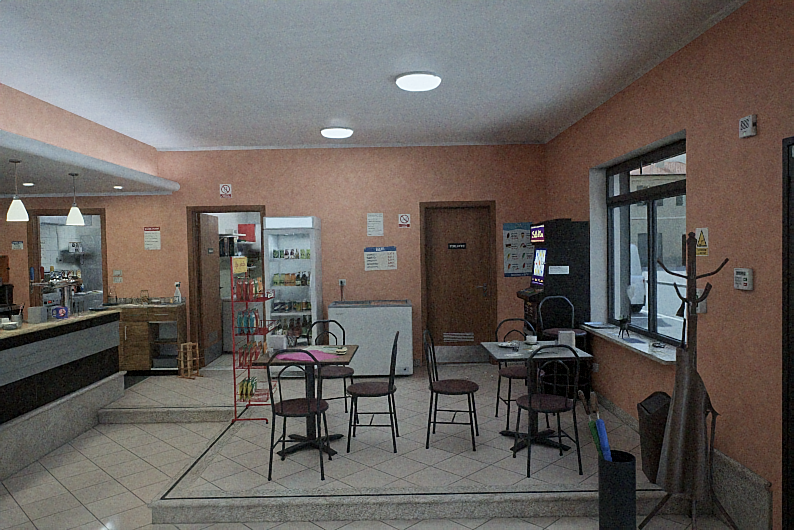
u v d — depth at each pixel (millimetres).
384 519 3526
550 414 5197
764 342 3025
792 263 2805
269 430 4890
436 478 3805
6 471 4297
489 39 3712
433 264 7490
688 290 3178
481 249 7483
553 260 5658
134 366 7103
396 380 6649
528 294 5809
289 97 5026
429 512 3524
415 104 5357
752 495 3122
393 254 7378
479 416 5177
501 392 6011
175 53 3860
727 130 3324
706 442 3169
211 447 4492
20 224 7377
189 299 7389
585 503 3520
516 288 7389
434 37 3658
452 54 3987
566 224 5647
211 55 3913
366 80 4563
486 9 3241
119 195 7363
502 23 3449
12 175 5615
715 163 3455
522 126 6436
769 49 2940
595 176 5701
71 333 5220
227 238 8807
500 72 4421
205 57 3951
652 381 4370
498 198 7354
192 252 7371
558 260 5658
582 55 4061
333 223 7368
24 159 4692
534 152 7335
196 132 6421
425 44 3781
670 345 4414
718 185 3427
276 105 5295
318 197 7359
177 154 7345
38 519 3626
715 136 3449
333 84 4656
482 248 7482
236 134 6573
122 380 6128
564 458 4118
